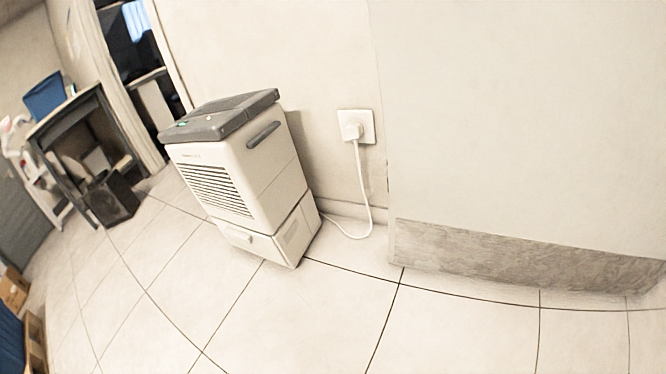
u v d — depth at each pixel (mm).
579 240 246
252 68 508
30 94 490
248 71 519
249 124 405
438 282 507
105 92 999
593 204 196
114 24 1671
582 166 185
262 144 443
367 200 661
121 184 1043
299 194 594
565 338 257
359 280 571
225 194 477
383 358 405
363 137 511
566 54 122
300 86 495
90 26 668
